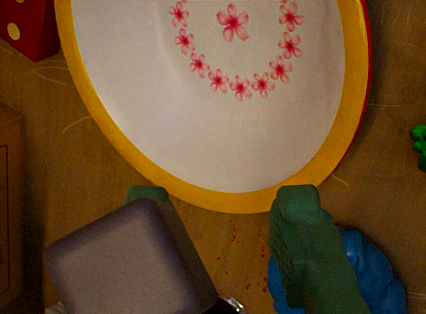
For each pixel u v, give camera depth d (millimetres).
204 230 572
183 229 156
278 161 461
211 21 482
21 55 607
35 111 626
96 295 140
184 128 509
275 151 467
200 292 140
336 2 385
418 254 474
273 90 477
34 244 707
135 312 139
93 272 140
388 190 467
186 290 138
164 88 514
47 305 737
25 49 564
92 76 507
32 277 732
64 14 492
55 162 639
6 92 637
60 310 716
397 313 476
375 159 463
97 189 623
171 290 138
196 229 577
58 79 594
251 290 571
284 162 456
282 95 475
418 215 463
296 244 271
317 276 259
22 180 671
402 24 418
